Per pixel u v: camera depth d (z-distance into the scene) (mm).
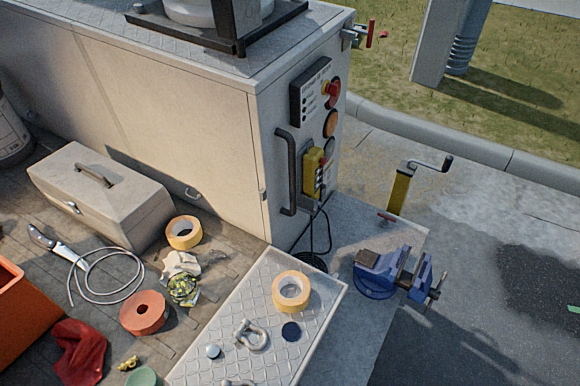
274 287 1057
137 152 1341
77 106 1343
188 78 902
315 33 1002
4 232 1277
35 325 981
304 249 1479
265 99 861
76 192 1170
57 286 1139
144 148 1289
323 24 1043
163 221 1263
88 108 1307
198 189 1285
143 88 1036
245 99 845
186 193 1308
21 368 970
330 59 1034
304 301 1029
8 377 954
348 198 1685
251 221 1240
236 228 1318
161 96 1016
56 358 990
